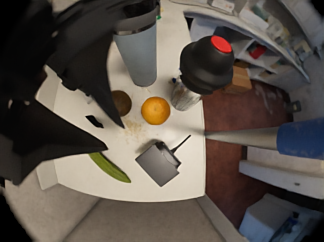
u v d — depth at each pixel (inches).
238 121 51.89
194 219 15.44
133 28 4.06
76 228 6.68
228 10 17.91
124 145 11.08
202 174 11.52
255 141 3.46
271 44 21.08
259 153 37.16
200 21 23.95
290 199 36.40
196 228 12.56
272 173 25.50
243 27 19.24
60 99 10.61
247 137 4.10
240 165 47.32
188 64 4.64
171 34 14.02
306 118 40.58
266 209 33.26
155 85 12.41
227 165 47.81
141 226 13.37
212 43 3.57
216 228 11.10
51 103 9.58
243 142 4.48
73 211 9.09
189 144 11.87
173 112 12.18
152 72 9.68
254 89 57.15
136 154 11.09
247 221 36.04
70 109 10.71
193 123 12.26
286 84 48.67
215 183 45.84
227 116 51.43
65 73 5.60
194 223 14.15
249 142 3.94
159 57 13.06
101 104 2.09
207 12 17.32
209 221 13.92
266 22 18.30
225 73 4.46
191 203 21.85
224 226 10.89
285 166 21.21
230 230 9.34
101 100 2.03
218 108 51.41
